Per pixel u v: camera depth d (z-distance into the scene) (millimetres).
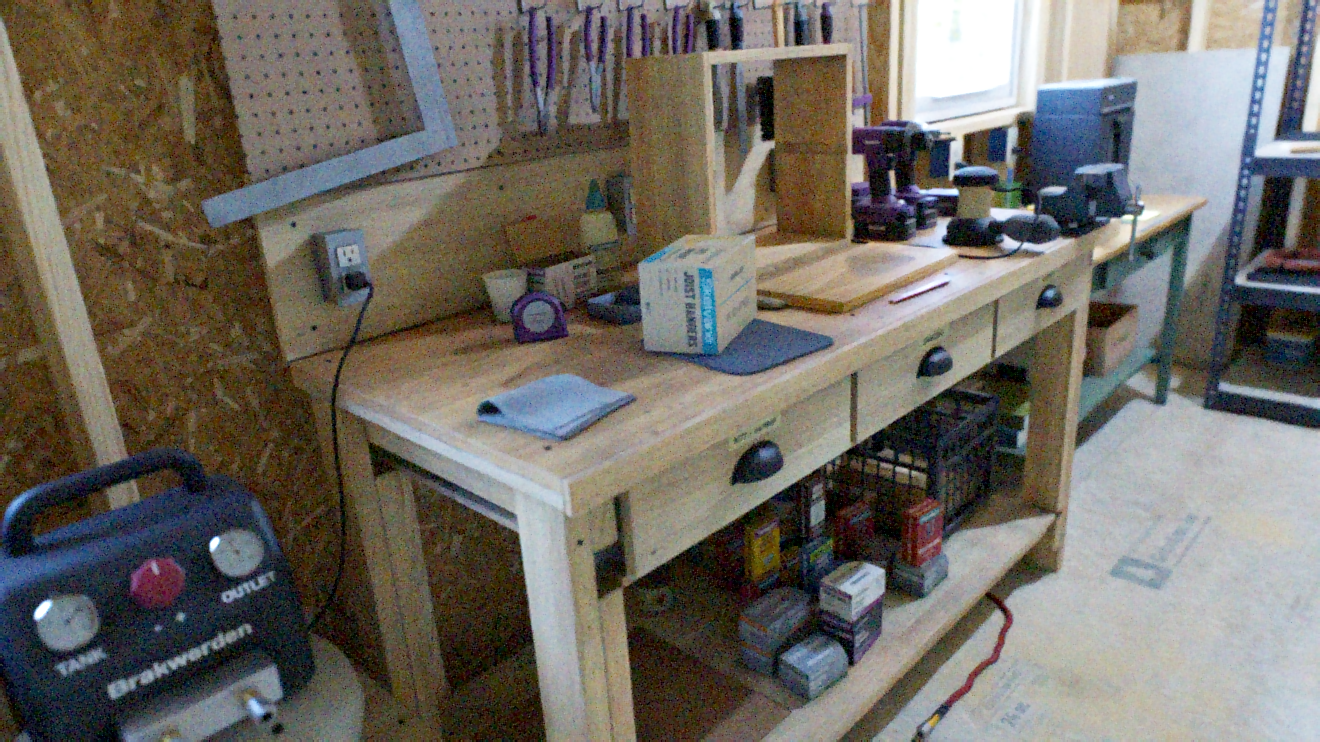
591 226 1565
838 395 1269
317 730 1007
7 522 900
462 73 1437
